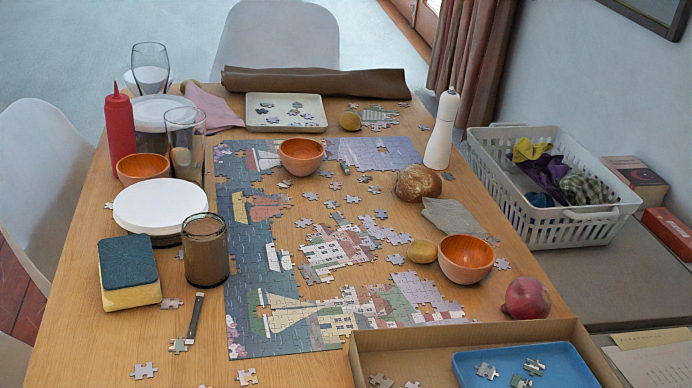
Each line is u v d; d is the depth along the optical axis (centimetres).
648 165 211.0
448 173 141.7
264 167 136.4
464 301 105.1
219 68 230.4
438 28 354.3
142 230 104.7
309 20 225.7
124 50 390.6
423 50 442.0
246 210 121.8
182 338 92.2
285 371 88.7
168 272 104.4
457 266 103.8
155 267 97.3
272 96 166.6
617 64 225.7
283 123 155.5
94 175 127.8
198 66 379.3
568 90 257.4
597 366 91.4
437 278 109.6
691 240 181.8
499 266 113.9
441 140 139.5
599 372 90.9
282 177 133.9
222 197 124.9
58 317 93.5
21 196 131.6
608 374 88.7
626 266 168.6
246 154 140.6
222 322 95.8
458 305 103.8
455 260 112.0
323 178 135.2
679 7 190.7
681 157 196.0
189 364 88.2
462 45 326.2
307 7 224.6
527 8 289.0
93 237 110.5
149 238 103.3
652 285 162.3
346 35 456.4
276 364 89.7
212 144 143.6
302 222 120.0
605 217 159.2
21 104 137.8
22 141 135.8
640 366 136.6
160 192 113.3
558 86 264.8
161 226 104.7
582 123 248.3
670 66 199.6
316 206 125.6
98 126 302.3
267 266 107.8
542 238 166.5
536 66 282.4
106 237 110.9
